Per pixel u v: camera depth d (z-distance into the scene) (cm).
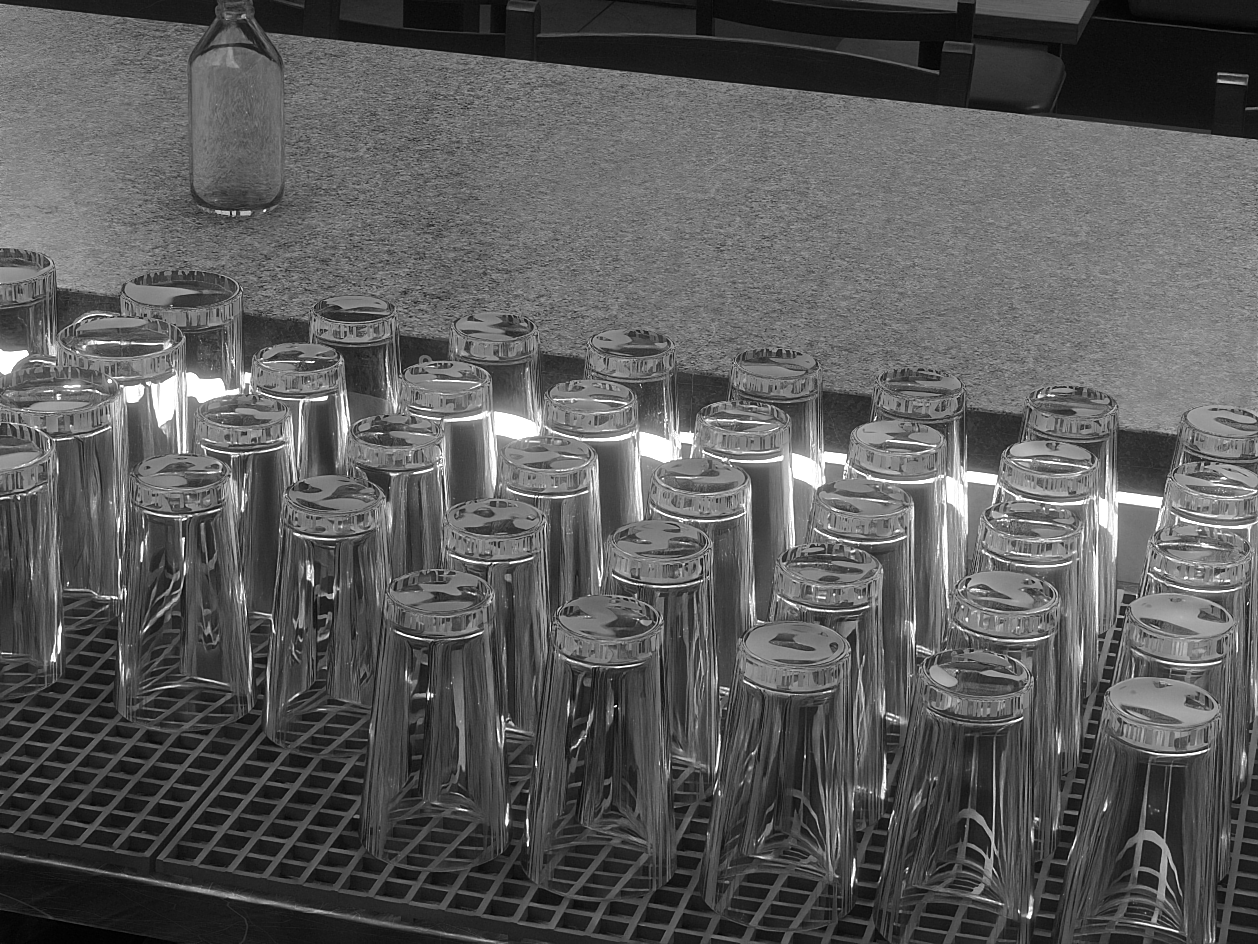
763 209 235.2
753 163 246.7
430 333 206.0
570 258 222.2
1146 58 590.7
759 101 264.5
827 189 240.8
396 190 236.1
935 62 471.0
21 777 168.2
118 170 238.2
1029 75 513.0
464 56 274.9
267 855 163.5
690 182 241.1
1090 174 247.5
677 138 252.7
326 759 171.7
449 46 416.4
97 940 167.3
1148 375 203.7
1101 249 229.0
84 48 272.4
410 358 206.5
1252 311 216.9
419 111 257.4
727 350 205.1
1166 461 194.6
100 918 162.4
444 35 415.9
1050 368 204.3
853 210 235.8
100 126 249.5
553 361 203.7
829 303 215.0
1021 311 215.0
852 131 256.7
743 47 298.2
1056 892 162.2
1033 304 216.5
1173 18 587.4
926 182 243.6
